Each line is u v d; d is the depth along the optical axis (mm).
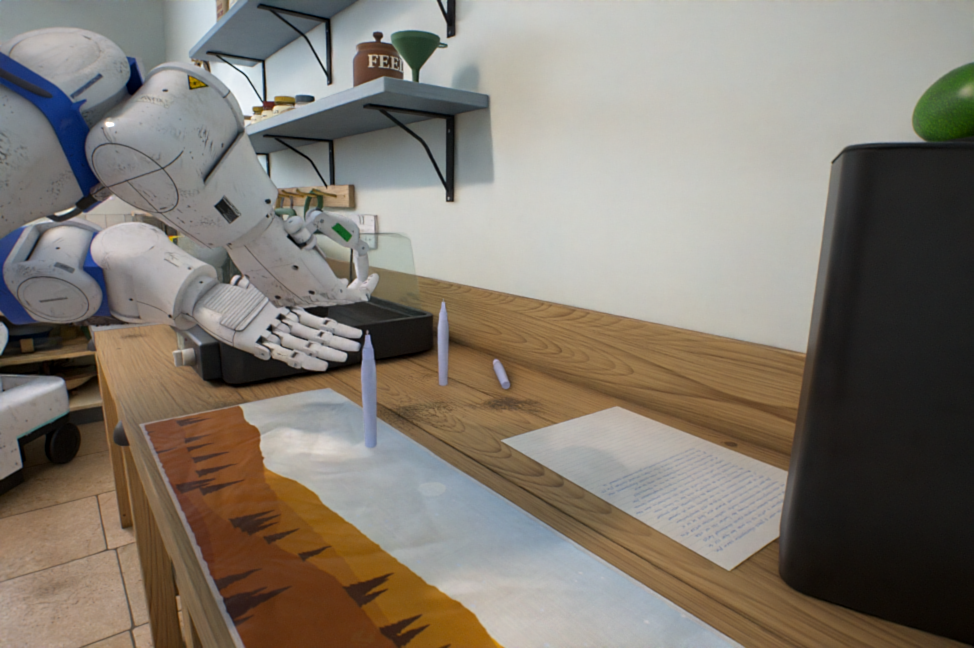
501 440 656
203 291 594
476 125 1033
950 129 351
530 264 962
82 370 3055
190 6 2630
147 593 1311
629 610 377
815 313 409
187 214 391
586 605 381
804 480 382
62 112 336
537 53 890
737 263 673
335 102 999
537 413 747
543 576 412
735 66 645
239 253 466
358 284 580
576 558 434
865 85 543
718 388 688
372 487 539
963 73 342
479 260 1073
